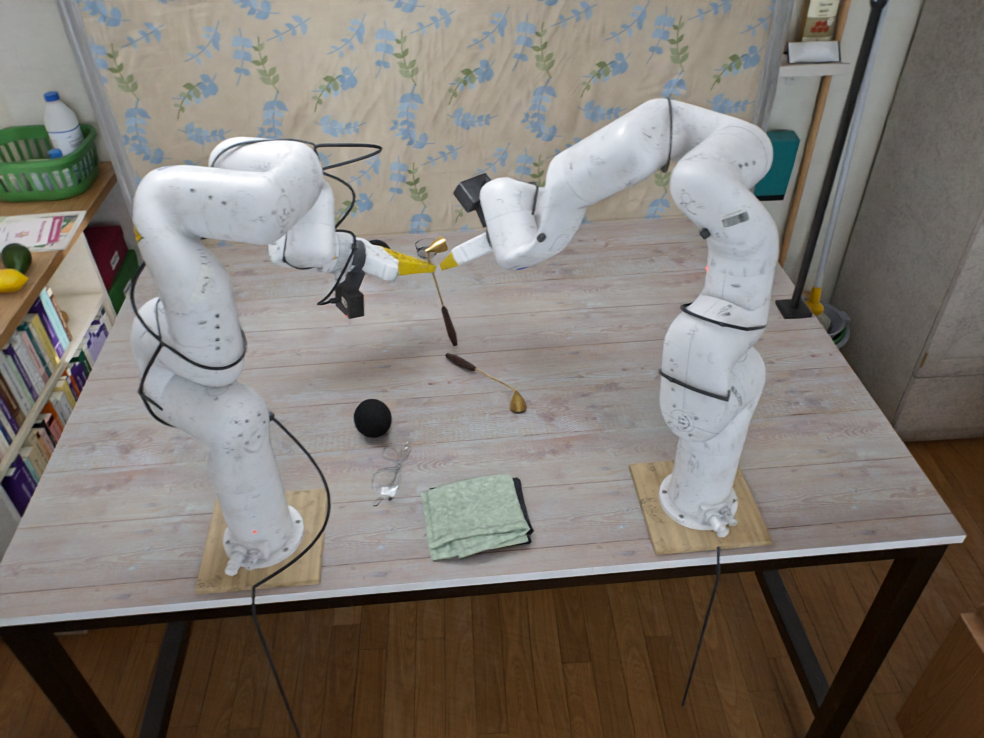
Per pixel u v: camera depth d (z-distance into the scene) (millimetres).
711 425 1040
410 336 1675
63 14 1581
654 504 1292
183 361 988
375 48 1705
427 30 1691
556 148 1889
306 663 2047
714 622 2113
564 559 1226
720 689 1969
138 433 1464
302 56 1702
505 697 1965
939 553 1289
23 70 2254
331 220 1293
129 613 1185
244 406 1048
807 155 2513
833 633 2080
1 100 2305
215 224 921
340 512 1308
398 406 1506
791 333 1655
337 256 1374
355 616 2150
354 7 1648
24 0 2137
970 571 2219
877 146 2542
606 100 1824
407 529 1278
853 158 2565
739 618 2121
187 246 930
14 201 2233
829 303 2939
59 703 1346
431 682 1999
